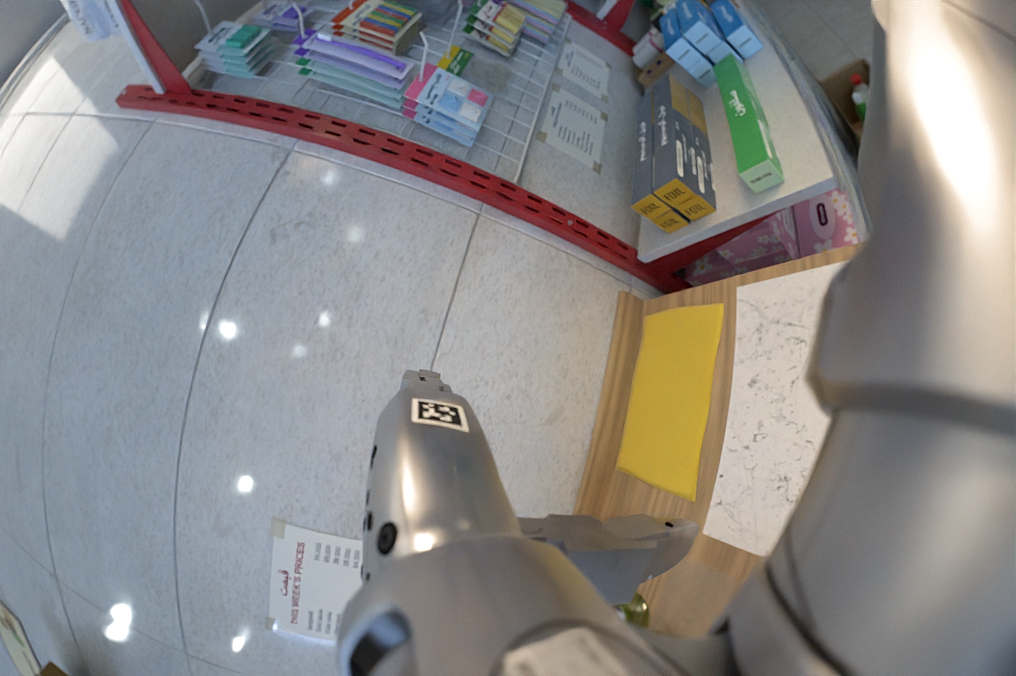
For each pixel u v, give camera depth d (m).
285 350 0.363
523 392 0.485
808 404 0.254
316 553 0.345
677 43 0.376
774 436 0.283
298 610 0.318
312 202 0.387
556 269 0.528
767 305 0.334
